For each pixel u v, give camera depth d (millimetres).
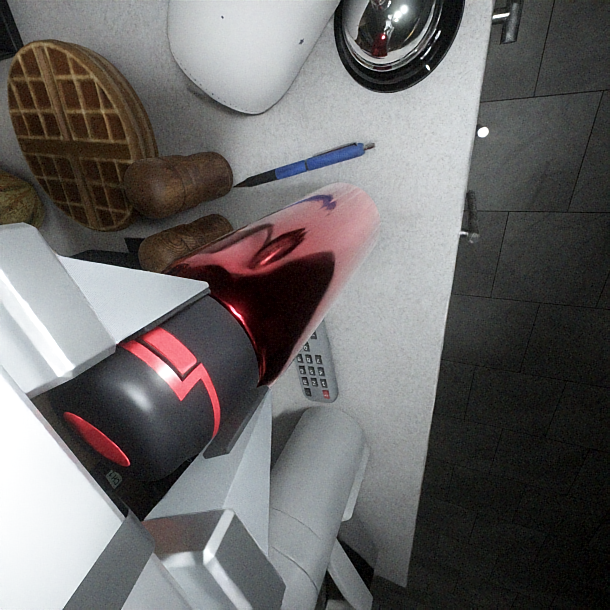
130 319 73
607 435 1243
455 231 270
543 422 1320
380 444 421
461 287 1199
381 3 182
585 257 1011
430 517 1860
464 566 1946
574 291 1065
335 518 332
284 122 283
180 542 69
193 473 94
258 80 210
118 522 52
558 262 1045
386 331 340
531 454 1411
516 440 1408
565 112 879
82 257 429
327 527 319
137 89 322
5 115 409
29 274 53
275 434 499
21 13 333
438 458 1629
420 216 275
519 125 928
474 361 1314
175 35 201
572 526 1504
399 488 446
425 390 355
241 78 207
